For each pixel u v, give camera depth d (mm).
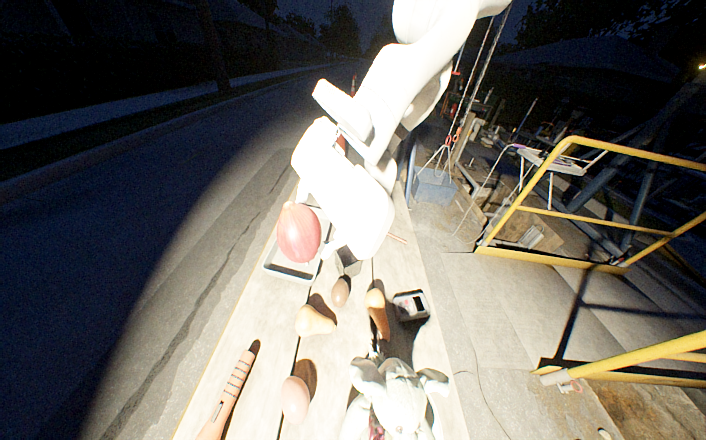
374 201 179
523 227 2462
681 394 1104
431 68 181
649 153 1013
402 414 217
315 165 237
